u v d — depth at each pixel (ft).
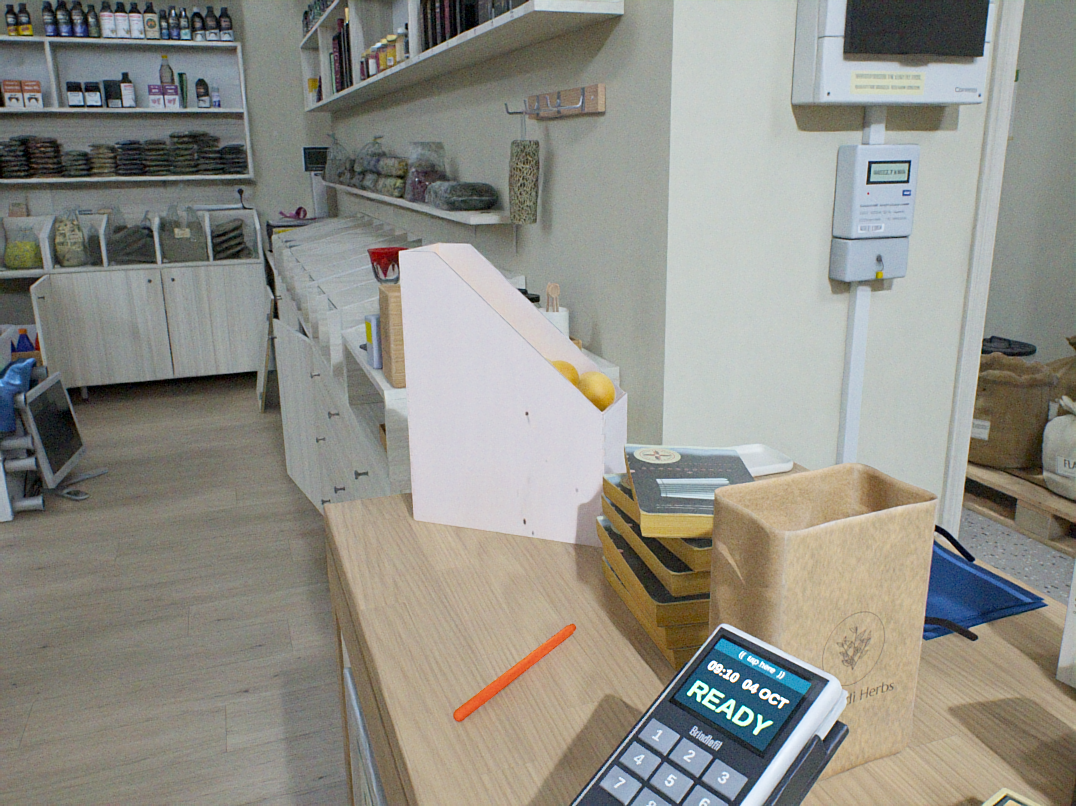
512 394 3.075
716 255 4.981
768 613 1.800
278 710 7.180
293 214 17.080
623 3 5.039
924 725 2.136
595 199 5.722
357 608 2.719
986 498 11.310
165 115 16.549
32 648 8.126
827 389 5.488
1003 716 2.166
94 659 7.937
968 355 5.766
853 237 5.049
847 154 4.995
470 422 3.163
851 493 2.123
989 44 4.937
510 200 6.524
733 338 5.158
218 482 12.173
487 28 5.685
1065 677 2.290
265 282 17.966
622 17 5.091
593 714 2.192
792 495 2.047
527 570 2.947
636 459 2.756
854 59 4.660
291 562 9.771
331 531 3.285
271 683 7.547
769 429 5.411
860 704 1.943
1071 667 2.272
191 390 16.923
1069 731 2.108
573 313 6.295
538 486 3.134
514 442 3.122
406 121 10.925
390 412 5.166
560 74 6.062
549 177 6.465
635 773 1.471
